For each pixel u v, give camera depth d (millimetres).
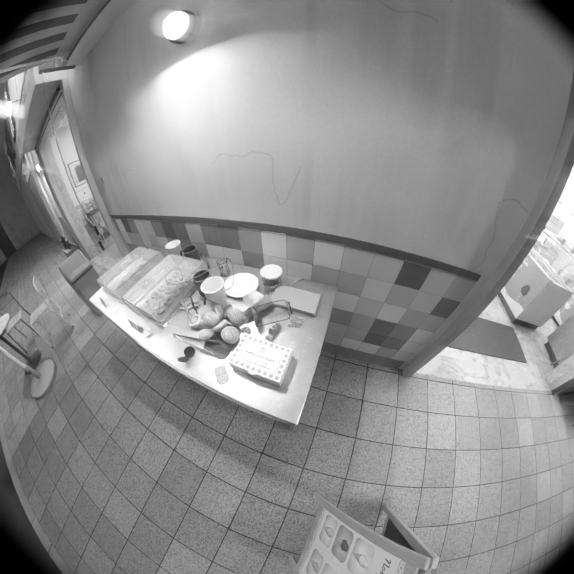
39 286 1137
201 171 816
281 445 1033
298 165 677
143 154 813
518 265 485
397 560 166
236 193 855
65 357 1250
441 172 493
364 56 318
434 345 1041
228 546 486
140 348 1409
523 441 648
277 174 730
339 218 780
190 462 883
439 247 681
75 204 2482
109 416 978
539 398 854
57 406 847
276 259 1061
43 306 1226
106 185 1100
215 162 763
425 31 176
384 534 452
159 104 576
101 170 992
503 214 457
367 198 677
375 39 260
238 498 748
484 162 388
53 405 834
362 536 332
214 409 1192
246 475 869
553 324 1495
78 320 1657
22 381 814
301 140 601
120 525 379
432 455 863
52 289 2090
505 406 956
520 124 224
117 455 774
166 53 372
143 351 1448
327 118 516
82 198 2450
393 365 1399
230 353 727
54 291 2051
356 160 591
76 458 608
